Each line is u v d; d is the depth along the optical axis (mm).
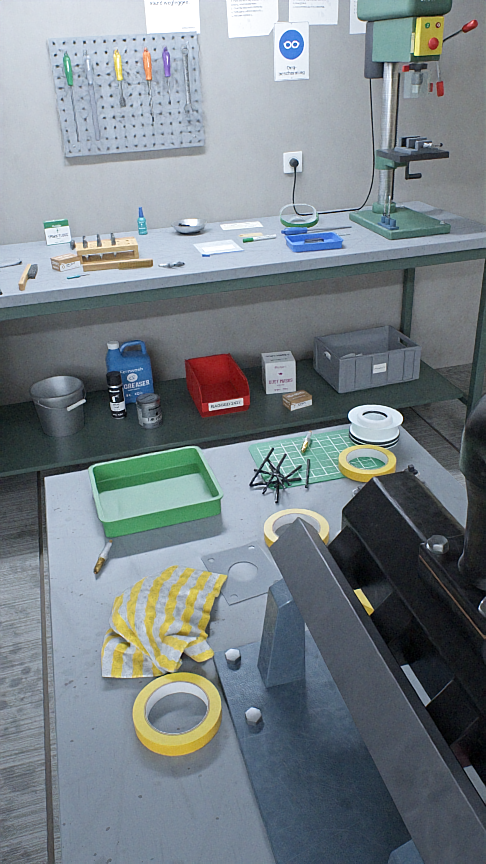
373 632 736
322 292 3408
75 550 1178
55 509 1287
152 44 2720
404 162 2762
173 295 2465
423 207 3171
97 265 2498
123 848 734
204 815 761
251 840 735
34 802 1696
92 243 2647
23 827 1642
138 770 812
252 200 3115
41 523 2717
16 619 2251
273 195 3129
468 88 3139
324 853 707
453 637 685
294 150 3063
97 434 2918
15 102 2703
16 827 1643
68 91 2718
